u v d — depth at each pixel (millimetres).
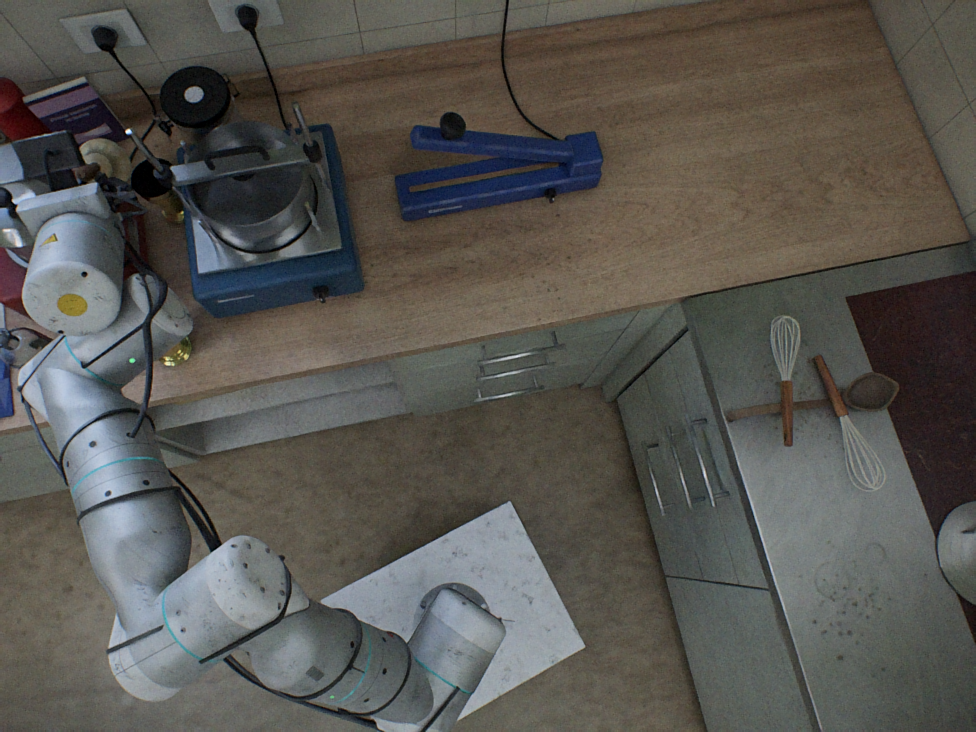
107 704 1931
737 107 1503
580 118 1480
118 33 1238
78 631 1978
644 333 1694
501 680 1337
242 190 1239
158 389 1287
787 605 1228
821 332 1370
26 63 1269
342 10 1311
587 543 2100
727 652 1602
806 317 1377
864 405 1306
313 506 2097
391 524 2092
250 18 1238
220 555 702
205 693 1948
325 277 1233
